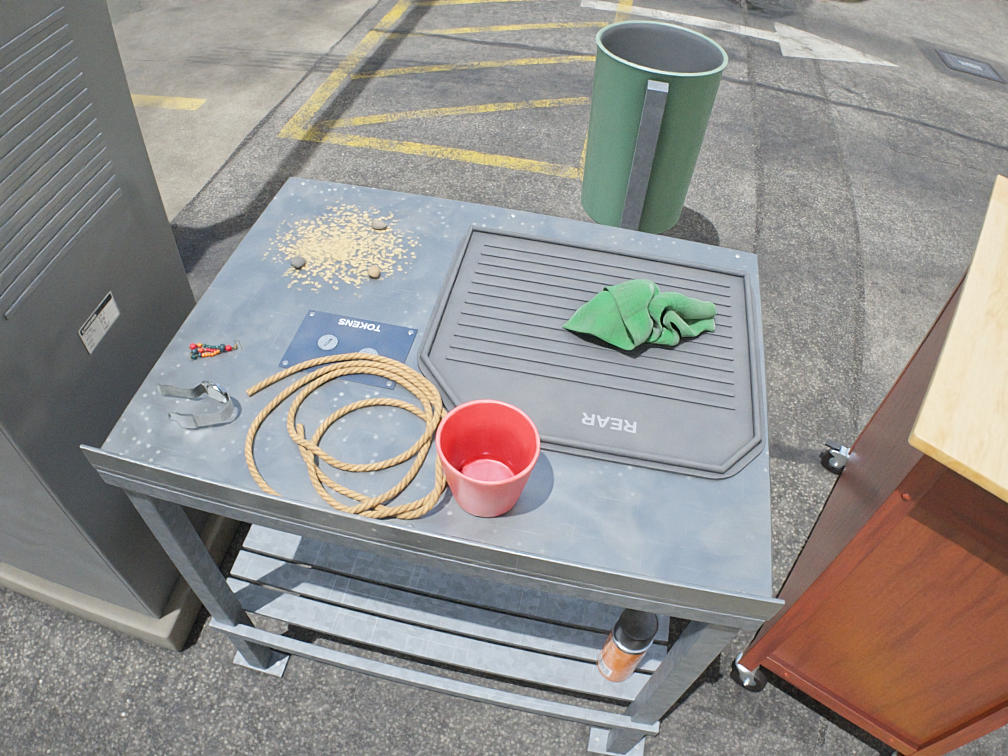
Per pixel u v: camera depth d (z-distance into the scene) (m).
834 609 1.069
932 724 1.073
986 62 3.946
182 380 0.884
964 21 4.498
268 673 1.358
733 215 2.488
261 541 1.280
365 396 0.883
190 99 2.896
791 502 1.696
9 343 0.815
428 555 0.759
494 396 0.888
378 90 2.976
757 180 2.659
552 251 1.082
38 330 0.867
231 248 2.228
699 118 1.771
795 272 2.292
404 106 2.886
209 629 1.412
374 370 0.900
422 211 1.142
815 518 1.667
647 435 0.859
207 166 2.540
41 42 0.741
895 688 1.083
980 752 1.278
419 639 1.177
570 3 3.810
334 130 2.736
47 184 0.821
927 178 2.807
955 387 0.777
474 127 2.791
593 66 3.244
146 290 1.108
